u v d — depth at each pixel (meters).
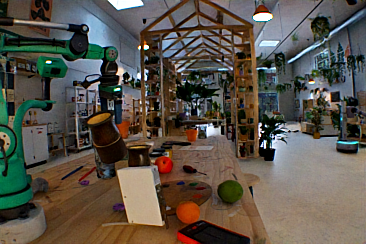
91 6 6.982
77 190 0.671
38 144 4.101
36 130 4.056
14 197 0.343
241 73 4.467
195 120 6.693
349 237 1.339
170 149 1.209
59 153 5.541
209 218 0.481
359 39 7.744
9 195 0.337
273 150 4.090
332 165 3.403
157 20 4.569
